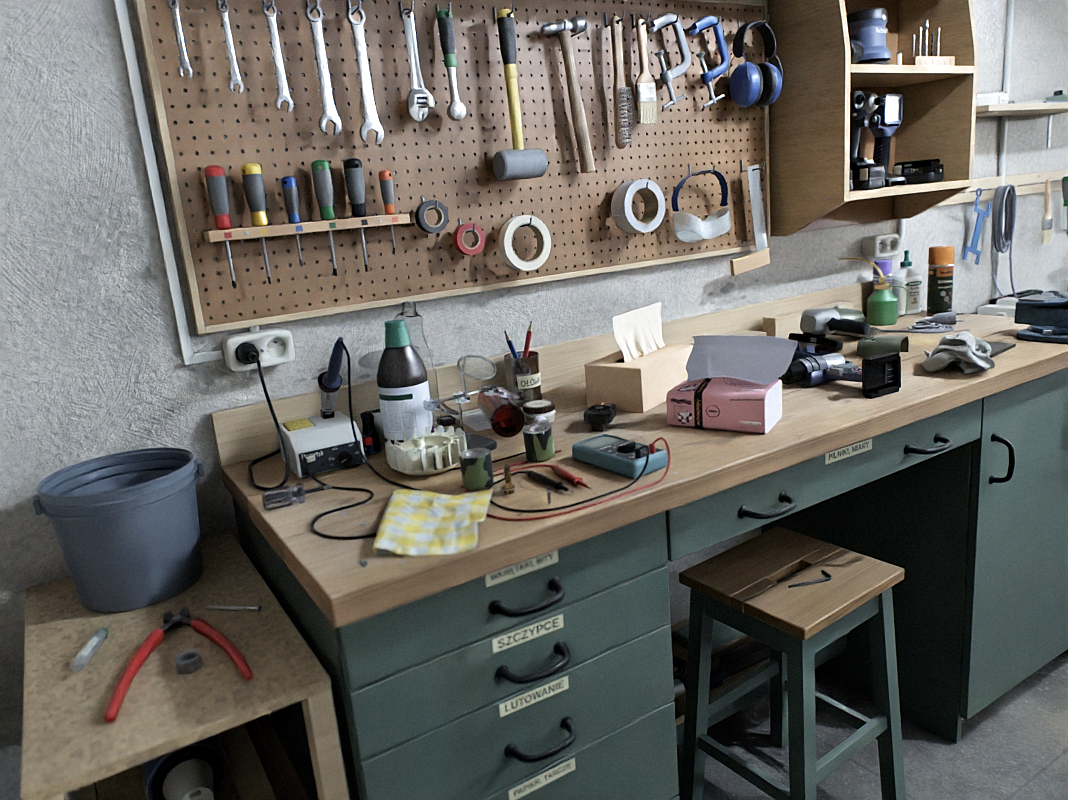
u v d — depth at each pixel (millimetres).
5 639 1309
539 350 1747
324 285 1471
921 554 1829
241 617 1135
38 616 1192
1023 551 1831
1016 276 2789
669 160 1854
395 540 1019
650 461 1198
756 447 1284
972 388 1550
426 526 1074
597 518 1095
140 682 994
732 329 2053
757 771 1558
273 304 1427
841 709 1717
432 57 1511
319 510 1175
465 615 1040
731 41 1897
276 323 1460
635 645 1214
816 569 1571
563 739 1167
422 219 1505
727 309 2047
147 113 1297
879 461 1475
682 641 2016
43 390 1281
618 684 1208
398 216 1473
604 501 1111
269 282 1388
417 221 1512
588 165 1688
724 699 1720
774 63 1979
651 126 1811
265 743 1380
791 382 1600
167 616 1127
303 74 1416
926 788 1727
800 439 1304
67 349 1290
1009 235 2624
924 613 1853
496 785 1113
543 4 1618
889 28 2209
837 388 1590
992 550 1754
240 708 923
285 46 1369
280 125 1385
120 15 1245
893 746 1619
